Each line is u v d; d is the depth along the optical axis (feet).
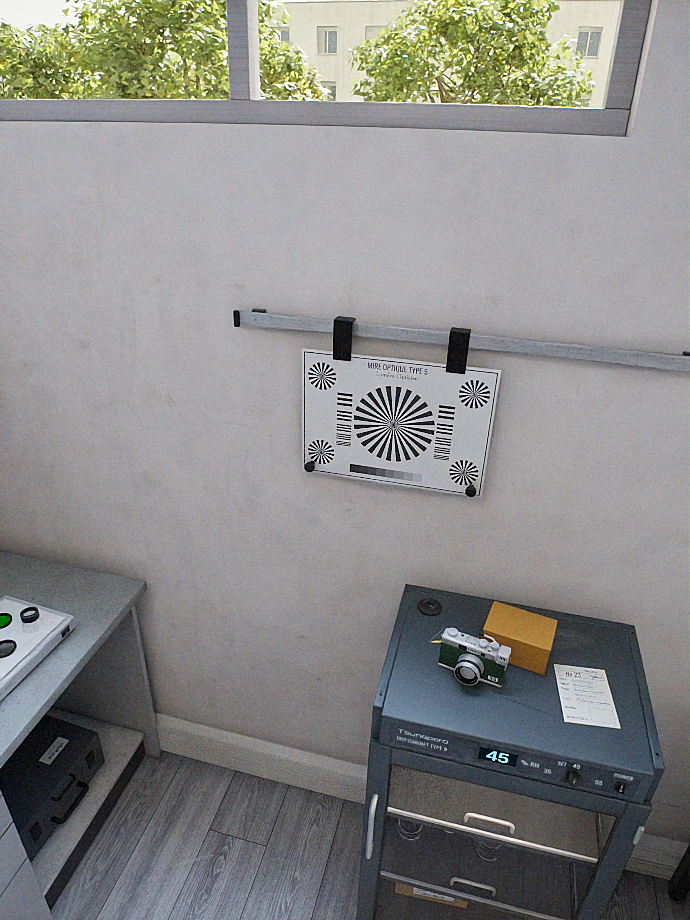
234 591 5.822
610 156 3.499
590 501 4.492
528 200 3.713
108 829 6.241
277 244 4.229
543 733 3.787
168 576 5.960
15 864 4.602
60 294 4.847
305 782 6.653
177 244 4.412
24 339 5.133
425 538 5.004
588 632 4.576
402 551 5.120
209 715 6.786
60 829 5.841
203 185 4.173
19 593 5.607
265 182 4.061
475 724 3.837
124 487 5.588
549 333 4.034
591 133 3.664
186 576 5.897
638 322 3.863
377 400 4.399
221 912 5.594
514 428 4.391
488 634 4.260
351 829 6.326
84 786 6.050
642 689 4.105
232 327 4.597
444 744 3.861
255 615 5.895
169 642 6.399
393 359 4.231
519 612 4.418
